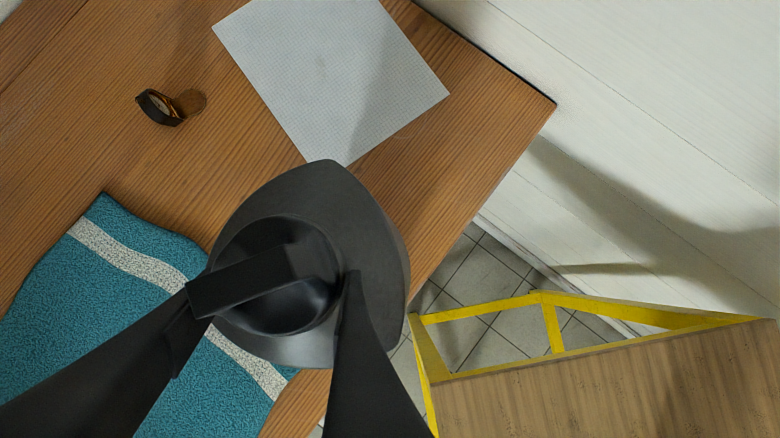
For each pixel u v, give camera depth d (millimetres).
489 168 560
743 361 527
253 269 94
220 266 114
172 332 96
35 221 552
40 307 533
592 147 610
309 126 567
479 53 580
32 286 535
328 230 138
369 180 558
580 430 517
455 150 563
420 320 1169
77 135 566
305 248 106
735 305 730
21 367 524
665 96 438
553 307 1289
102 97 573
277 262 94
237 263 95
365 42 582
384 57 579
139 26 586
